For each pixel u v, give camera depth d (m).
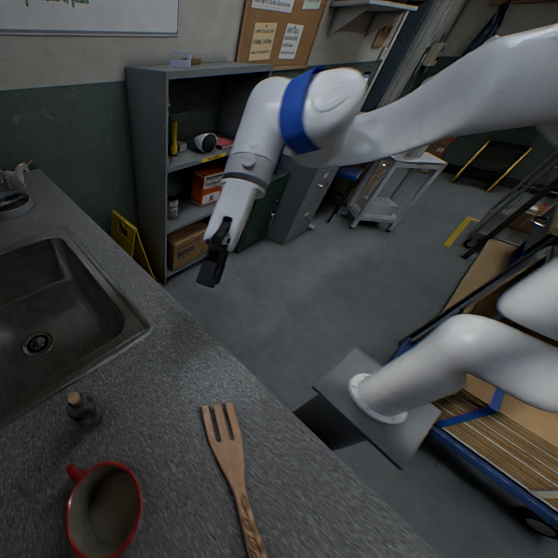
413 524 0.950
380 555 0.284
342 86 0.268
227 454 0.347
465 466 1.080
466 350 0.384
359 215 2.332
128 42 1.083
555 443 0.792
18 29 0.862
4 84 0.926
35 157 1.129
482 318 0.388
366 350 1.485
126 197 1.566
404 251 2.185
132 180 1.518
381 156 0.341
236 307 1.724
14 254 0.705
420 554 0.284
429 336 0.447
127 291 0.582
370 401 0.567
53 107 1.059
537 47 0.215
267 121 0.323
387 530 0.298
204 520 0.304
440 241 2.295
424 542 0.291
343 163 0.370
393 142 0.326
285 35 1.549
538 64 0.216
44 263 0.778
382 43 2.247
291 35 1.577
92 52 1.028
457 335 0.393
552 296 0.311
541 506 0.864
